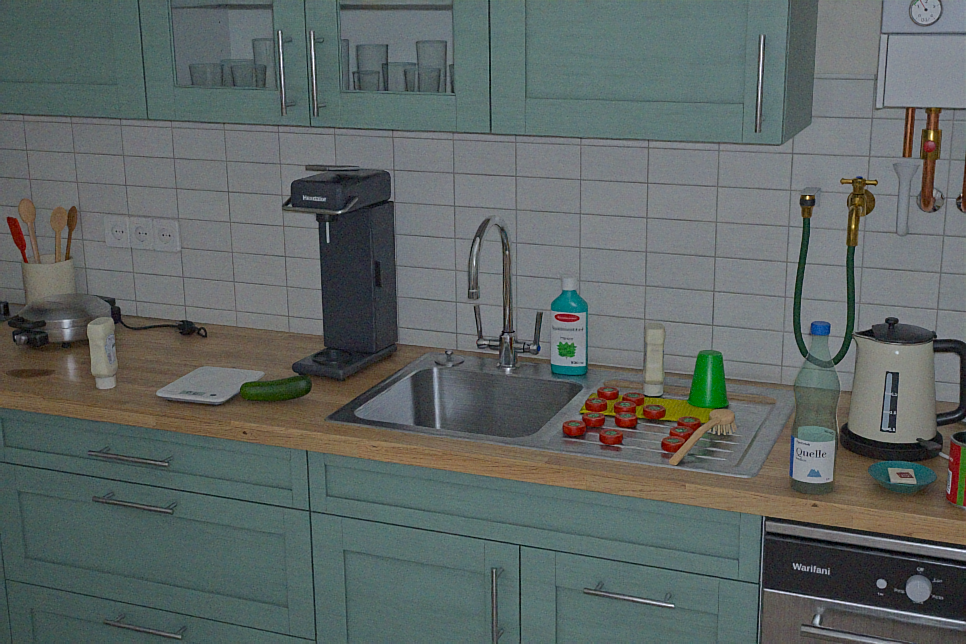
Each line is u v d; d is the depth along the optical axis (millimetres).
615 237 2864
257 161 3160
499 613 2535
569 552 2451
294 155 3118
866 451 2383
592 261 2898
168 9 2777
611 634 2462
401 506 2568
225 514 2730
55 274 3317
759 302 2779
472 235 2993
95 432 2818
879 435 2374
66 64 2915
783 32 2311
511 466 2402
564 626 2496
